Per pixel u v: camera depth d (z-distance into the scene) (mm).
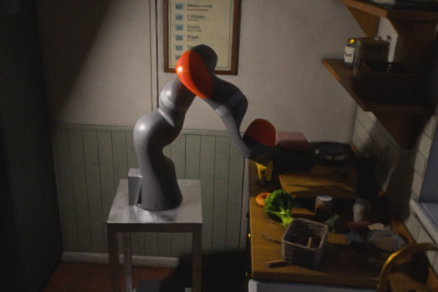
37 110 2599
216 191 2876
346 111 2632
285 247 1666
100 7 2492
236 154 2771
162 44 2548
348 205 2073
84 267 3085
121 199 2205
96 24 2529
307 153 2366
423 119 1698
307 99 2619
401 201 1872
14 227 2418
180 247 3054
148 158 2033
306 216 2004
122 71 2622
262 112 2665
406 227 1811
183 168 2828
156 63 2592
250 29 2488
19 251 2475
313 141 2714
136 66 2605
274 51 2526
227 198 2891
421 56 1665
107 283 2937
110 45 2569
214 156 2785
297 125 2682
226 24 2478
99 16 2511
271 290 1645
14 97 2322
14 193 2374
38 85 2596
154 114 2028
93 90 2676
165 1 2440
